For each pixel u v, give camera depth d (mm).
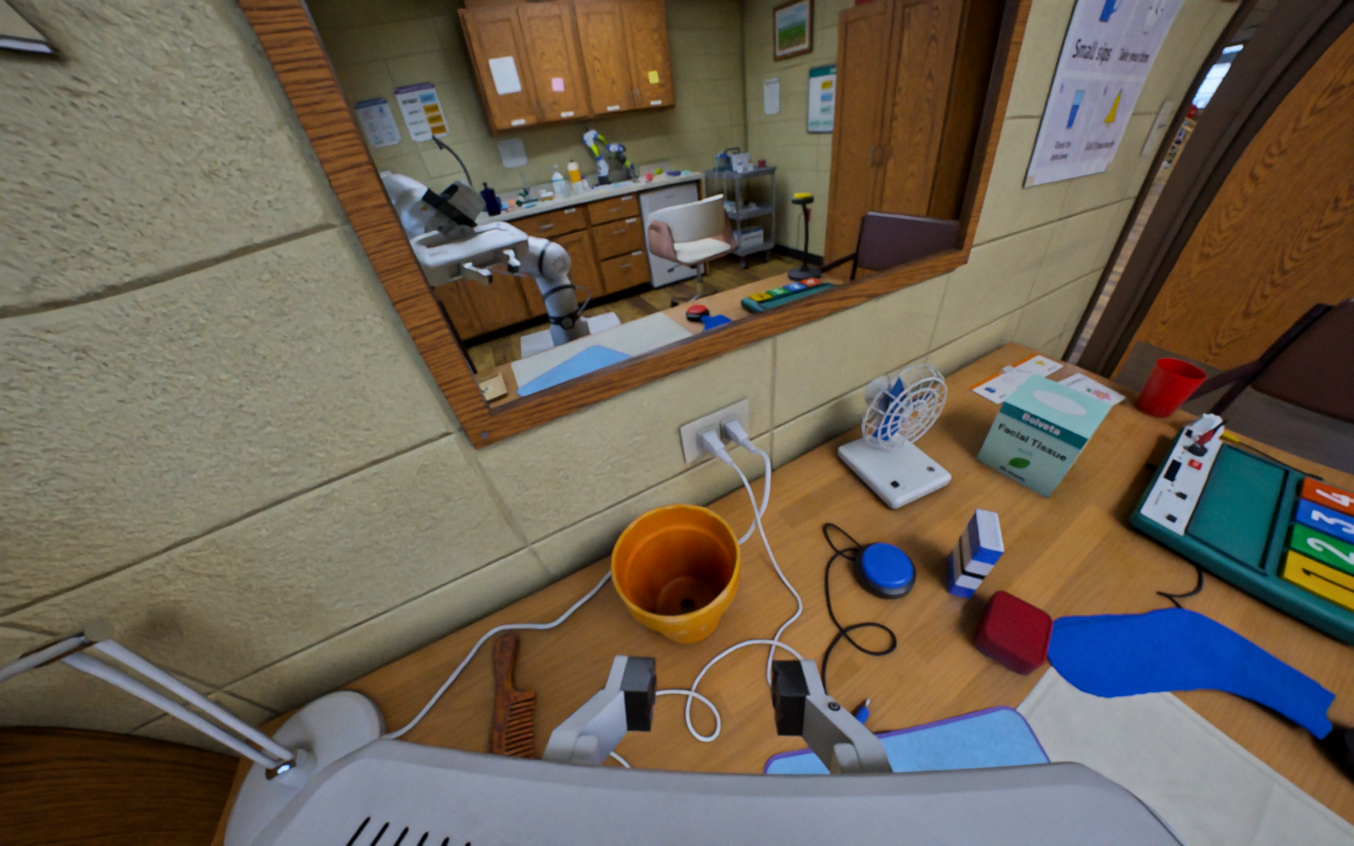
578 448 466
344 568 392
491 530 464
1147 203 4878
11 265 185
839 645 436
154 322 225
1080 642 390
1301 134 1088
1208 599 401
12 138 169
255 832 322
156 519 278
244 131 204
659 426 511
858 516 572
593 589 523
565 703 420
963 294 713
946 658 408
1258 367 835
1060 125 590
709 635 464
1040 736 337
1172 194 1402
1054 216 743
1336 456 1233
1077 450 488
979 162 532
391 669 463
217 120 196
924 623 441
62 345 207
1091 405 518
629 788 82
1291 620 371
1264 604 387
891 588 462
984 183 550
